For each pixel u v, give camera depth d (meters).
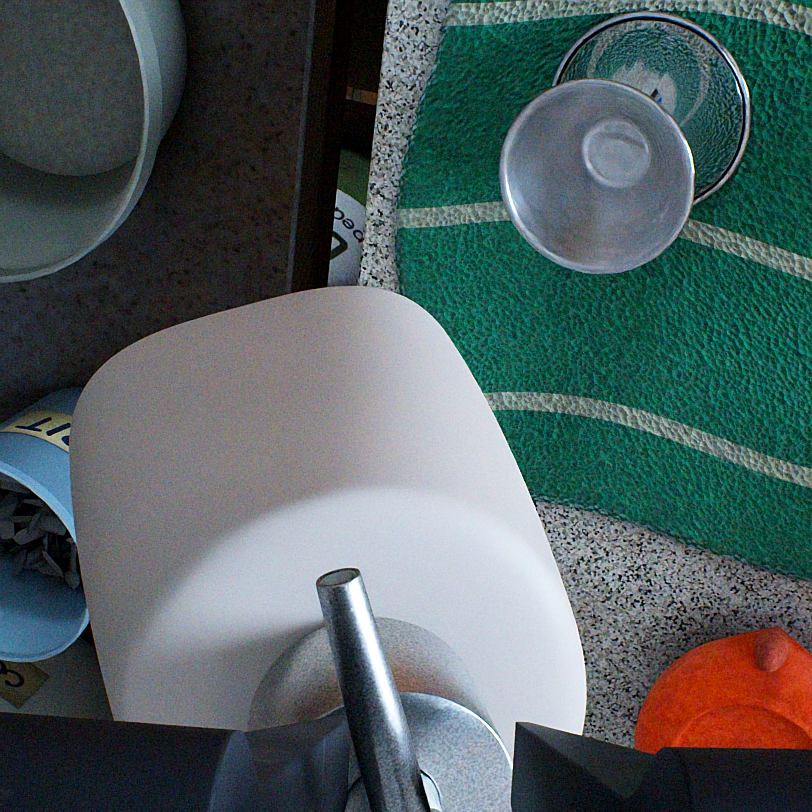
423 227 0.544
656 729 0.566
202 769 0.119
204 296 0.636
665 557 0.570
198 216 0.622
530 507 0.243
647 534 0.569
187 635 0.216
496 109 0.519
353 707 0.155
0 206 0.613
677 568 0.570
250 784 0.132
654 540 0.569
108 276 0.647
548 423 0.561
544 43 0.506
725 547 0.556
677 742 0.565
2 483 0.651
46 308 0.663
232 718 0.220
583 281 0.535
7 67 0.617
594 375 0.548
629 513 0.563
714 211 0.510
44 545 0.662
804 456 0.534
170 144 0.613
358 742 0.157
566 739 0.176
